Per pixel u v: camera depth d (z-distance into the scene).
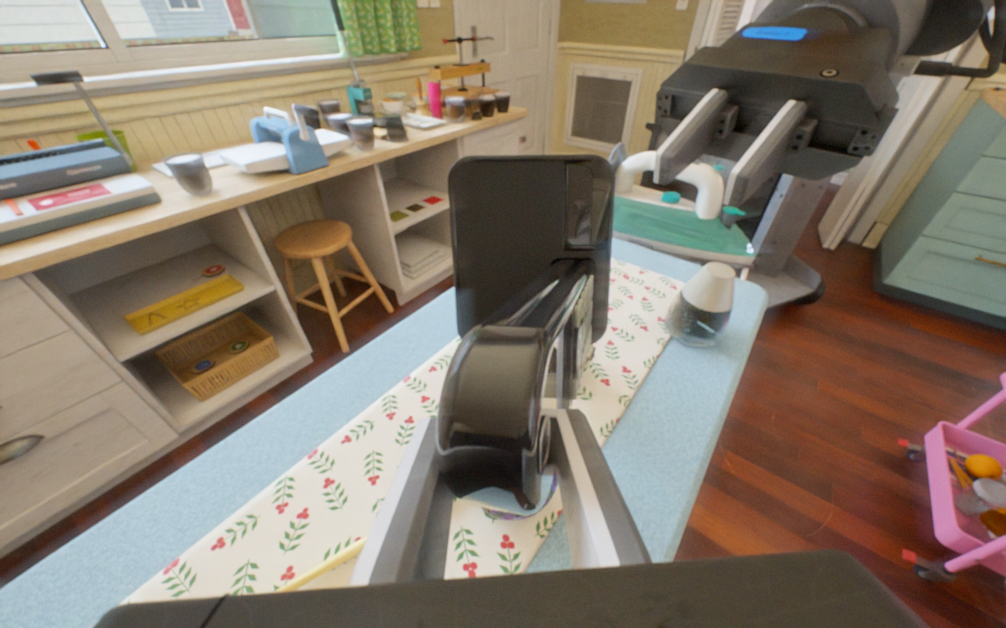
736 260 0.622
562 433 0.097
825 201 3.002
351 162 1.322
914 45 0.251
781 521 1.142
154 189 1.013
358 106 1.585
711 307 0.422
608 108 2.976
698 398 0.398
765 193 1.840
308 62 1.553
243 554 0.279
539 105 2.980
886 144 2.003
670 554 0.288
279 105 1.569
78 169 0.983
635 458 0.345
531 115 2.954
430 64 2.030
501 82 2.563
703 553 1.073
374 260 1.836
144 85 1.232
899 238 2.032
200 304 1.200
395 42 1.703
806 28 0.220
